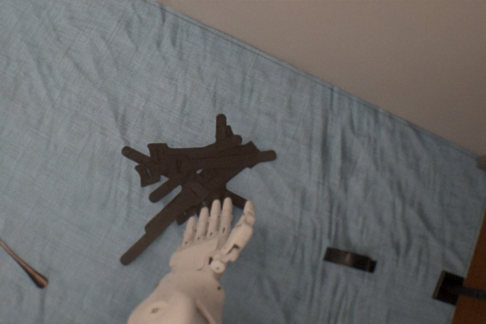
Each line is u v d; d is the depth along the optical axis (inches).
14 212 28.51
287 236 28.22
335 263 24.97
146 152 30.55
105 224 28.45
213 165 29.71
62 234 28.05
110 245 27.87
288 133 31.23
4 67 32.76
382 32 23.98
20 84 32.27
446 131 29.78
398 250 27.48
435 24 20.89
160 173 29.59
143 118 31.52
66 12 34.70
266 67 33.25
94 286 26.66
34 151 30.32
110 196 29.24
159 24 34.48
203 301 16.61
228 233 21.92
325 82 32.83
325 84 32.76
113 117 31.50
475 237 27.42
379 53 25.92
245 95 32.35
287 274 27.11
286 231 28.37
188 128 31.30
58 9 34.79
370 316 25.47
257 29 31.16
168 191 29.00
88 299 26.26
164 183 29.25
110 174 29.86
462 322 46.92
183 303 15.39
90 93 32.16
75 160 30.17
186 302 15.46
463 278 25.72
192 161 29.81
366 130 31.31
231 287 26.79
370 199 29.18
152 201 28.63
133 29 34.26
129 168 30.06
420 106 28.72
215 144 30.31
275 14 28.25
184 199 28.80
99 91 32.24
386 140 30.98
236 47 33.85
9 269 26.83
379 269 26.96
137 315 15.90
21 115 31.34
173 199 29.20
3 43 33.53
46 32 33.99
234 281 26.96
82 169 29.94
